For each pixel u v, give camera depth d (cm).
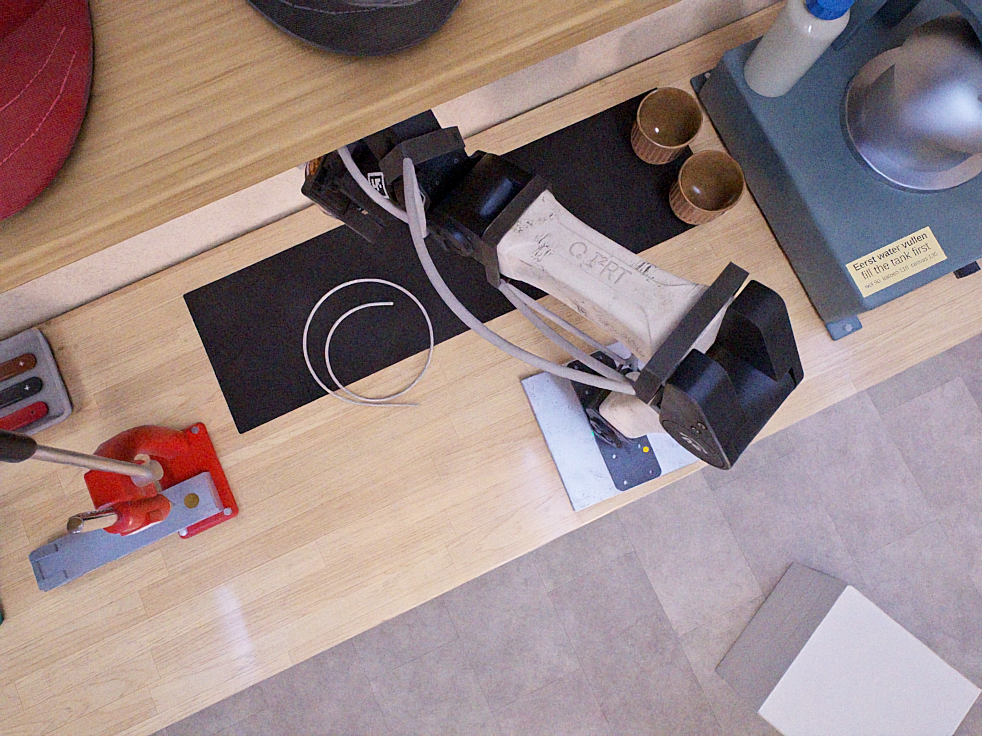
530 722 159.8
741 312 34.0
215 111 27.1
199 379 80.7
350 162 40.8
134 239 74.6
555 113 86.1
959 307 82.3
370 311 82.0
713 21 87.5
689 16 83.1
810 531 166.7
